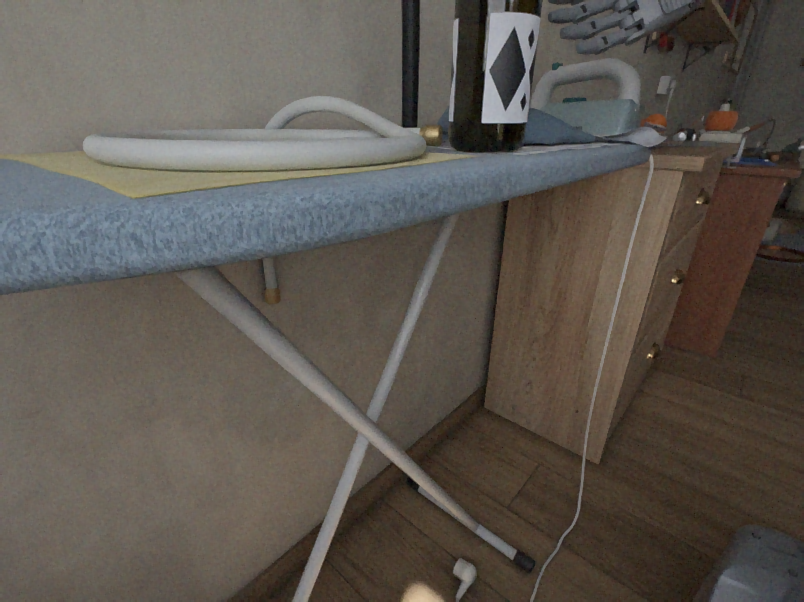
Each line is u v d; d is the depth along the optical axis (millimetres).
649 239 886
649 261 899
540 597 824
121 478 530
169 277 504
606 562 891
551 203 1003
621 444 1217
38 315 417
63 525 493
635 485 1080
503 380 1276
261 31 502
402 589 835
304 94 570
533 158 339
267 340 340
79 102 394
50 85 376
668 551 915
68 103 388
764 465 1148
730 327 1921
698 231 1373
